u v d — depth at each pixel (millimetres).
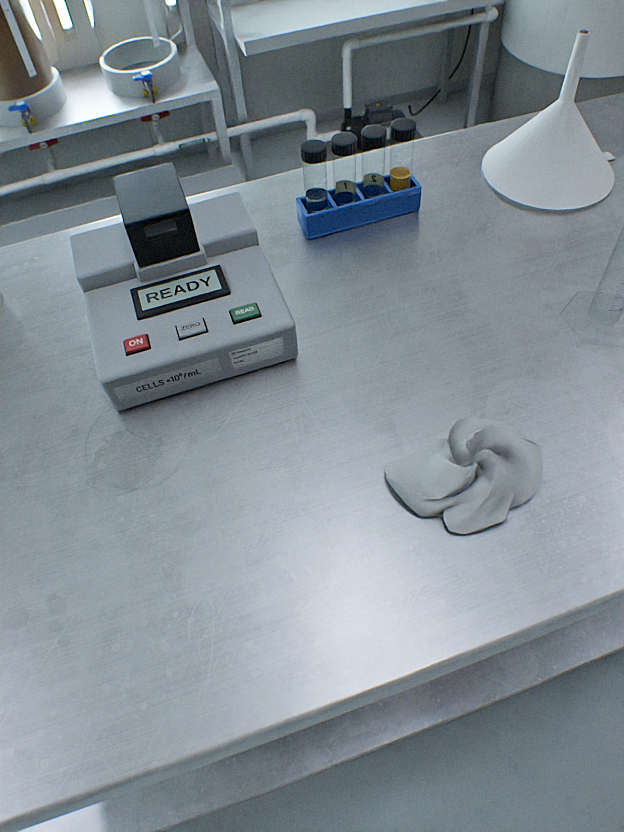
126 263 587
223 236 601
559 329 594
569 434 526
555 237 670
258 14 1892
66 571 482
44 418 569
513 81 2129
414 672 425
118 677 434
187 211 550
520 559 466
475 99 2244
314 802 1129
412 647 434
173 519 503
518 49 2033
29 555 491
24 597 471
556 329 594
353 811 1117
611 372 561
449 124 2385
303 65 2244
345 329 610
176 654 441
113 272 588
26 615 463
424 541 479
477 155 765
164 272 591
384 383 569
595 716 1181
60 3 1785
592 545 468
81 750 407
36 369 605
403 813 1110
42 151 2176
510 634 435
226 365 564
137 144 2273
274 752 1004
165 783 986
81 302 655
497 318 606
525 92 2108
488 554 470
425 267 654
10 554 493
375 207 684
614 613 1097
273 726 410
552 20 1875
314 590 462
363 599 456
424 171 751
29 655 446
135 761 402
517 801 1108
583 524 478
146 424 558
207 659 438
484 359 578
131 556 486
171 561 482
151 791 980
